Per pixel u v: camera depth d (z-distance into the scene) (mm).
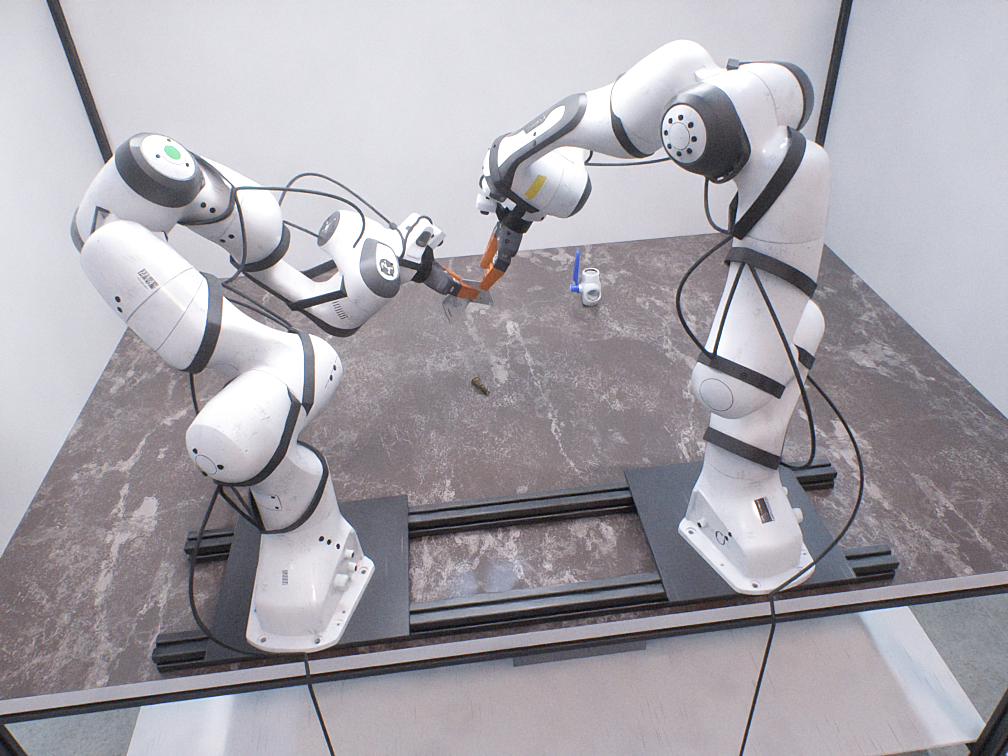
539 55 1911
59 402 1580
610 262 2133
